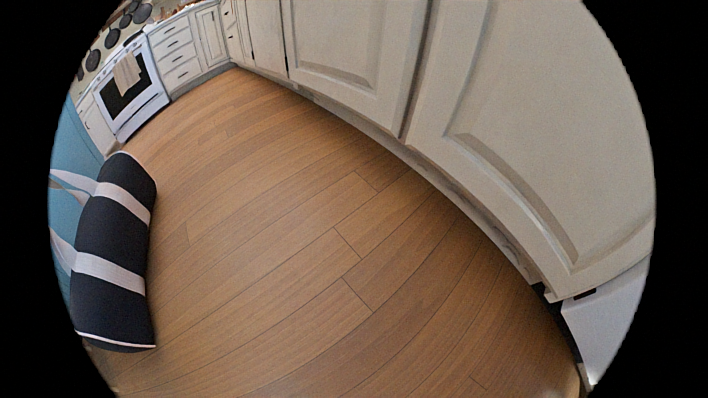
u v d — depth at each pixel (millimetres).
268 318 232
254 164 417
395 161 435
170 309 192
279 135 485
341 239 319
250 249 296
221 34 837
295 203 357
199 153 451
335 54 263
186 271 250
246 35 504
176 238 286
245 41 557
